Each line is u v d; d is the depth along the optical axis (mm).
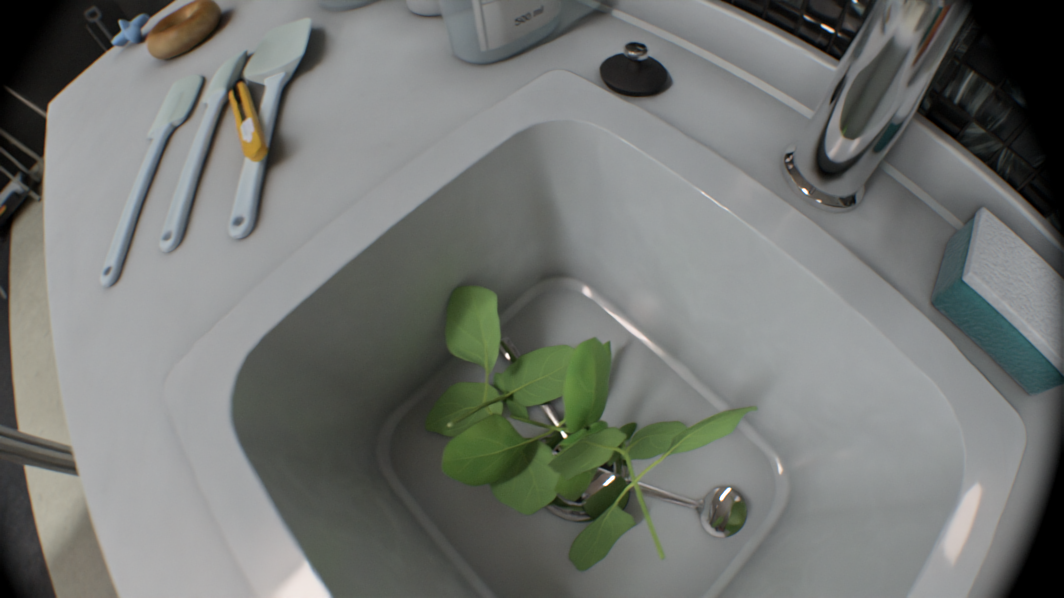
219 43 380
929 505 150
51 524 1036
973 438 143
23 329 1423
